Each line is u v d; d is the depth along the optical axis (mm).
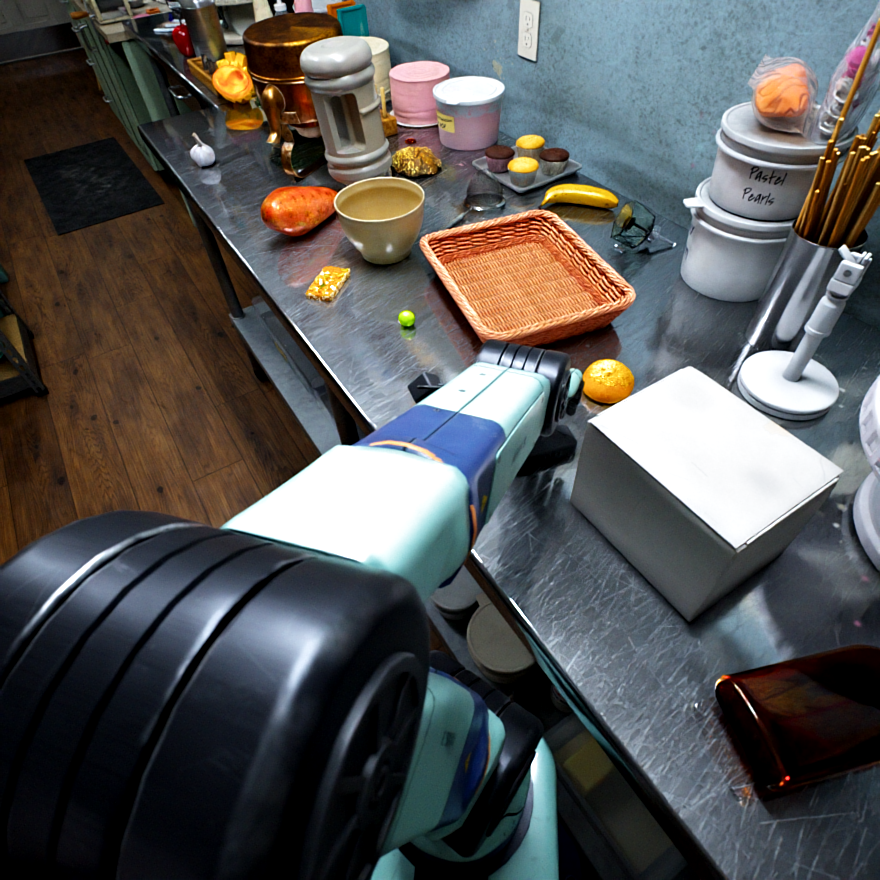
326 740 114
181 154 1445
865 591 615
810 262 748
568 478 730
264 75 1159
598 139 1318
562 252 1032
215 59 1924
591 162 1367
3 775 111
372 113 1088
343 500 207
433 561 213
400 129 1487
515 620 618
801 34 888
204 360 2354
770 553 596
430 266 1062
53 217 3221
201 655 117
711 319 925
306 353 952
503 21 1407
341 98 1073
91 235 3076
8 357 2102
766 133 792
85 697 113
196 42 1887
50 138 3997
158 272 2806
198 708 108
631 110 1209
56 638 121
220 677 111
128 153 3767
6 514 1886
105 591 129
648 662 576
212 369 2315
